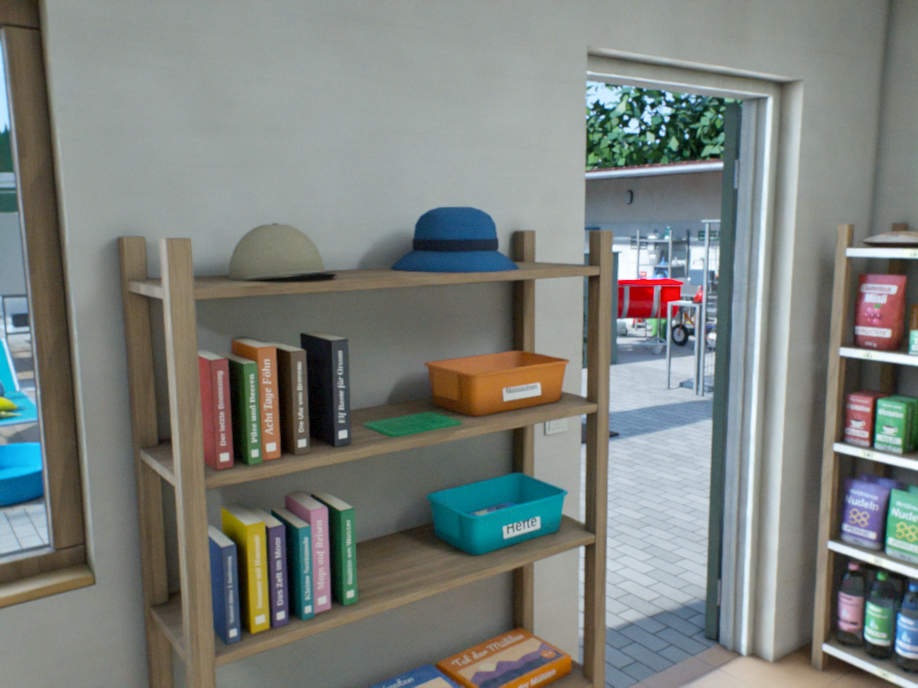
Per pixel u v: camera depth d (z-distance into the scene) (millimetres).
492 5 1965
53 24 1432
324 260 1786
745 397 2981
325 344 1530
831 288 2990
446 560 1798
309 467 1471
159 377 1608
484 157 2005
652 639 3222
